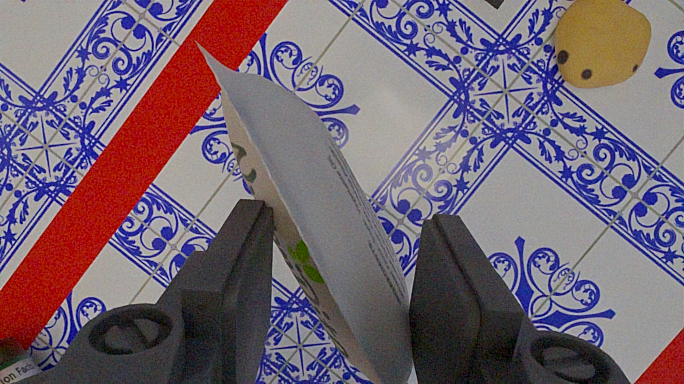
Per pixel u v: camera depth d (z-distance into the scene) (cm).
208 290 6.0
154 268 27.0
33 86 26.5
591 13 24.1
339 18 25.8
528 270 26.4
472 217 26.3
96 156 26.7
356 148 26.3
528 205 26.2
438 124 26.1
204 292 6.0
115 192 26.7
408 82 26.0
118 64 26.3
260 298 8.6
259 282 8.3
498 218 26.3
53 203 26.9
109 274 27.1
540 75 25.8
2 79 26.5
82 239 26.9
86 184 26.7
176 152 26.5
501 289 6.7
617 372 5.5
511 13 25.6
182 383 5.5
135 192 26.7
